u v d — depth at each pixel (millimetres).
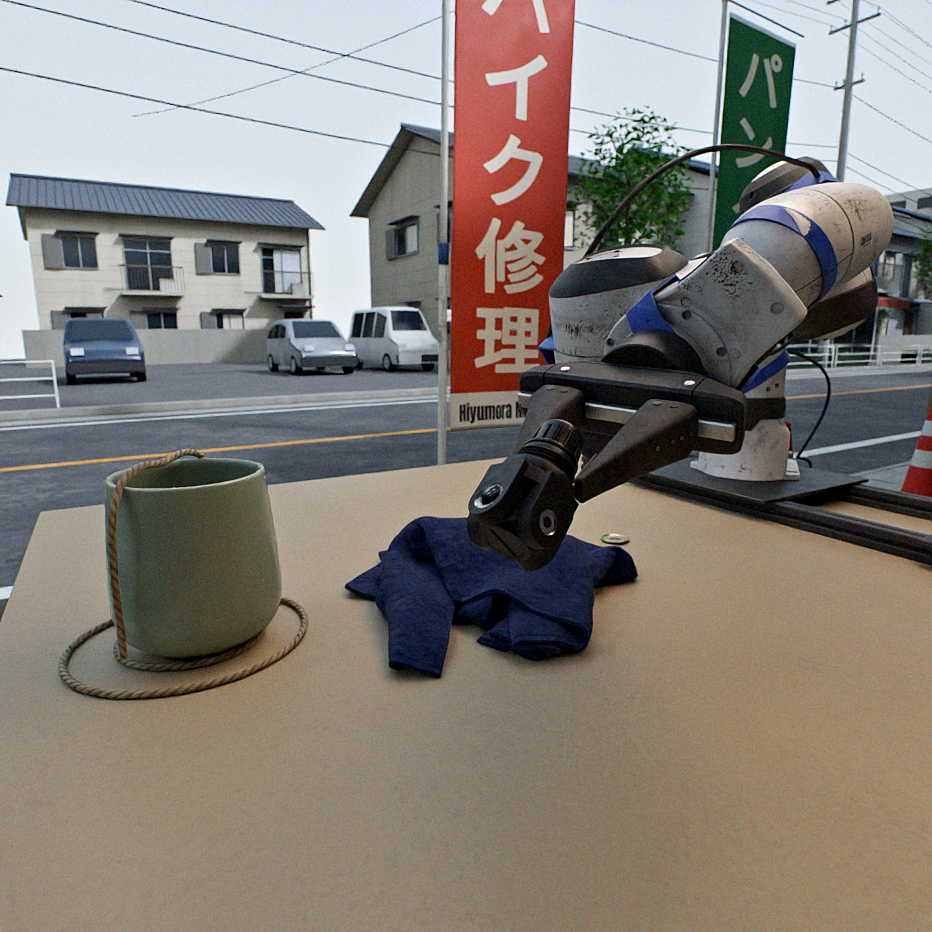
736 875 323
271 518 573
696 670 527
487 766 410
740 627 605
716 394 329
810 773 400
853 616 626
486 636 574
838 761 410
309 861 335
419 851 341
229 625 525
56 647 569
